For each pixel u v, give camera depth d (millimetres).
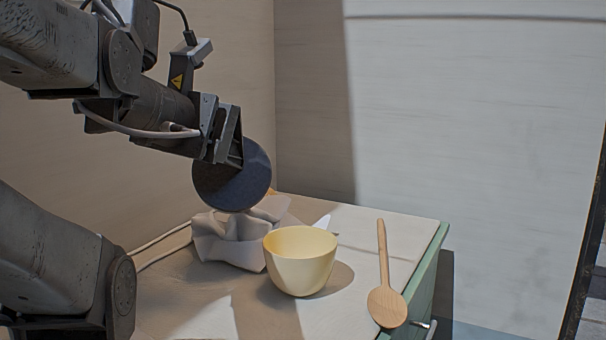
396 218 781
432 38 768
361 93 863
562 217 738
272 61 932
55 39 230
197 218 640
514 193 770
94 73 282
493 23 711
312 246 578
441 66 774
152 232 688
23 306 252
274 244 565
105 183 594
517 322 828
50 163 514
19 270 202
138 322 478
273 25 915
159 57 649
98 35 287
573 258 745
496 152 767
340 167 930
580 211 720
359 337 458
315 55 888
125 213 633
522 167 751
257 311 504
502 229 797
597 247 856
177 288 550
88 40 270
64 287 237
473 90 758
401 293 561
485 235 816
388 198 895
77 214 559
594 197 805
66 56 243
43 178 508
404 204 882
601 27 632
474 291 856
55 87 277
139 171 647
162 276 579
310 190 983
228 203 541
